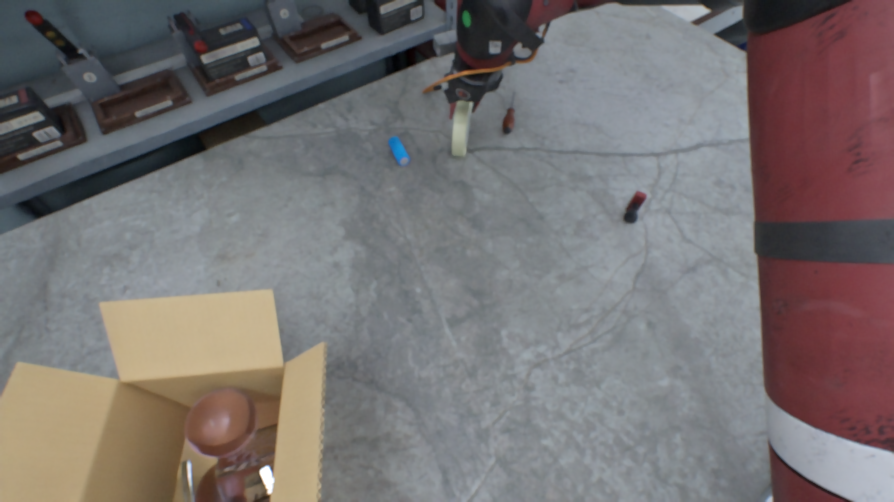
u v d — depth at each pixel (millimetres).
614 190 835
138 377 462
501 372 637
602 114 958
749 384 632
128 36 1084
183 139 1363
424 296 704
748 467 571
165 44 1106
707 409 612
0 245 747
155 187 824
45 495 377
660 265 743
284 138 902
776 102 201
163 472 524
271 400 596
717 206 817
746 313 695
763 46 207
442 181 842
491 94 991
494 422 598
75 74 898
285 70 1053
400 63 1671
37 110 831
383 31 1134
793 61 191
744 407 614
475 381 629
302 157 873
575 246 762
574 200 820
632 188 839
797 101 191
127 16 1054
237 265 731
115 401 452
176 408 560
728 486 559
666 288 718
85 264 728
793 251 198
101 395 440
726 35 1818
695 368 644
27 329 663
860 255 175
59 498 385
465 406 609
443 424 596
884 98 164
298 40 1106
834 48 176
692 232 782
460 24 548
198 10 1136
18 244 749
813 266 191
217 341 460
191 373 466
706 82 1026
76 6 984
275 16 1057
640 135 922
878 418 178
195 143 1397
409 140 904
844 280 181
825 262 186
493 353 652
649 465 571
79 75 903
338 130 918
